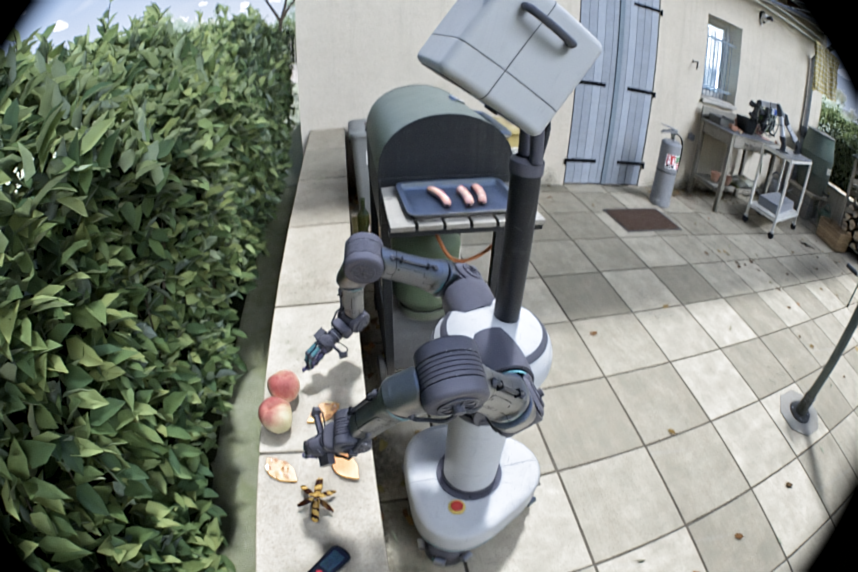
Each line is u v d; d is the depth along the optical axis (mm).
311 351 1043
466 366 512
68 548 339
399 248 1781
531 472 1175
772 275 2574
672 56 3077
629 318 2178
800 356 1835
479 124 1224
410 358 1778
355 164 2866
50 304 399
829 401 1508
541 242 2833
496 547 1214
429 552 1117
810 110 3485
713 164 3809
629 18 2855
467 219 1117
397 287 1897
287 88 2959
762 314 2185
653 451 1480
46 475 458
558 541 1213
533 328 844
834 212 3491
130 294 830
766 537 1026
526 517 1302
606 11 2816
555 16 462
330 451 696
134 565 496
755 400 1623
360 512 794
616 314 2212
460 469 1058
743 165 3731
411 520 1301
